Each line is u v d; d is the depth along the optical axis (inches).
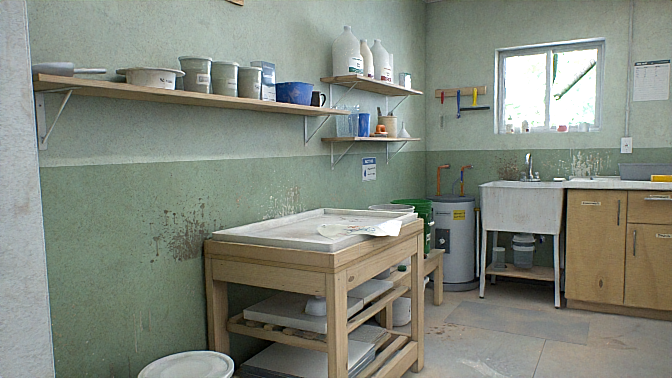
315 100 98.50
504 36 156.33
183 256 75.82
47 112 57.05
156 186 71.03
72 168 59.90
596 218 127.56
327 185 113.69
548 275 140.68
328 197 114.26
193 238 77.53
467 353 107.15
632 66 140.09
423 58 167.61
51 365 30.93
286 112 95.42
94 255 62.81
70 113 59.47
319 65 109.02
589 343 111.29
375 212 100.85
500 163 160.56
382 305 86.68
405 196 156.90
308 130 105.91
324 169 112.29
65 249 59.44
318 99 98.83
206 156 79.58
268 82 86.25
